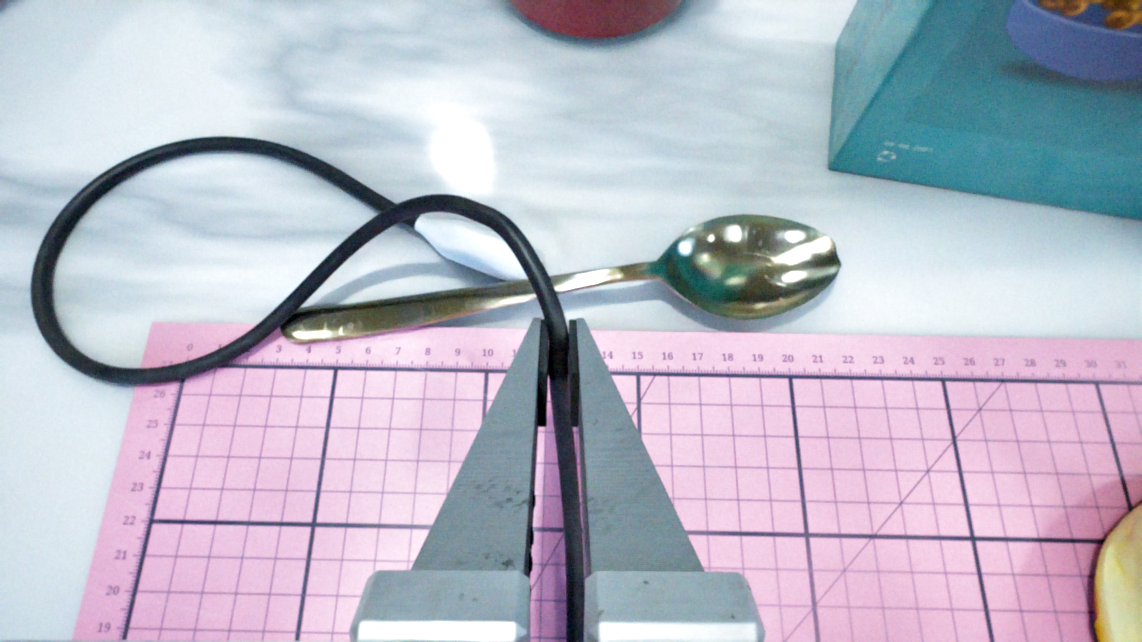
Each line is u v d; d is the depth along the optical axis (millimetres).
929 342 229
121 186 255
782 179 255
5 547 209
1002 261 243
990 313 236
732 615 87
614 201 252
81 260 244
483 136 263
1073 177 234
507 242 182
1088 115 208
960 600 200
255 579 203
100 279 241
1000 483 212
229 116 266
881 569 203
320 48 278
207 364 221
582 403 143
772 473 213
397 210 205
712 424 219
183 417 220
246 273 242
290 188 254
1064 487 212
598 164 258
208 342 230
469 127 264
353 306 231
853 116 235
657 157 259
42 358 231
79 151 261
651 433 218
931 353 227
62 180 256
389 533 207
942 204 251
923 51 198
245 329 231
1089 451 216
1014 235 246
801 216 250
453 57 276
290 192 254
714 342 229
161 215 250
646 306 237
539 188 254
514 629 85
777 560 204
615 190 254
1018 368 225
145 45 279
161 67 275
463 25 282
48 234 242
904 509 209
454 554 100
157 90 271
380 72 274
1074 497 210
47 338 227
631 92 270
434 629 85
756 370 225
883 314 236
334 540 207
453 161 259
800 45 278
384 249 245
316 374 225
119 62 276
